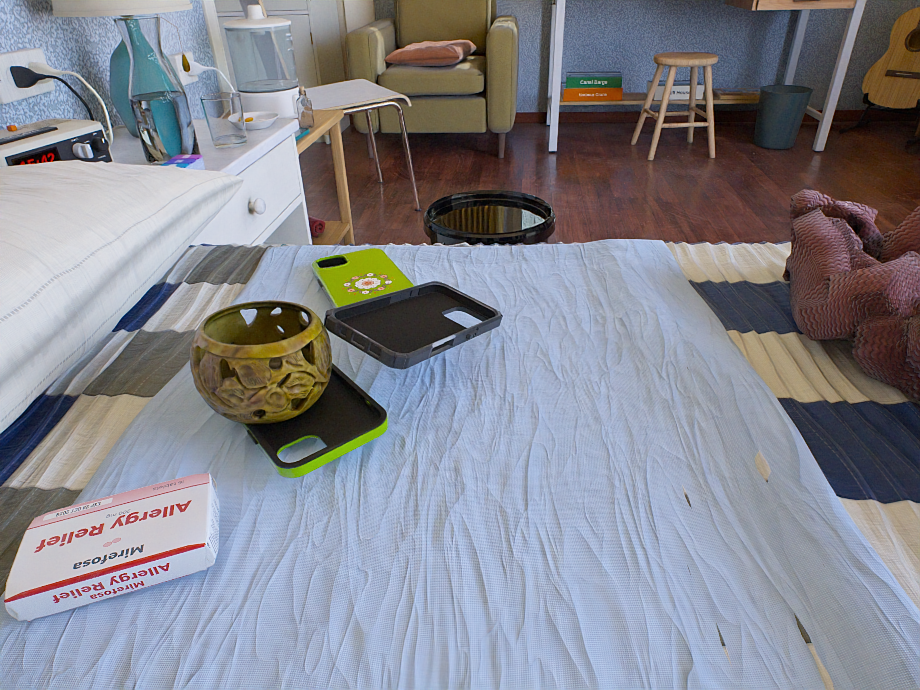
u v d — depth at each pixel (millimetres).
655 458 420
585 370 512
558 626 317
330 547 364
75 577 322
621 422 454
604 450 429
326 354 443
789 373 506
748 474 392
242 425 449
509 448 433
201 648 313
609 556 353
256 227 1192
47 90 1123
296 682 296
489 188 2723
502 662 302
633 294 596
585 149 3224
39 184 553
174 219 618
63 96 1198
